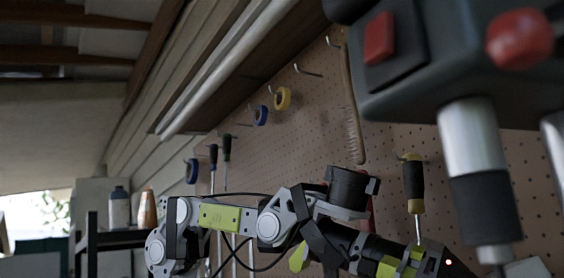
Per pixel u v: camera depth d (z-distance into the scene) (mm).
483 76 281
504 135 644
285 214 609
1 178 5541
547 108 377
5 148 4377
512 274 497
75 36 3062
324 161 1057
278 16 952
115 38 3049
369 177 577
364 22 339
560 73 307
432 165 762
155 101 3033
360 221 931
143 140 3350
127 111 3832
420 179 731
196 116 1739
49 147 4677
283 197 615
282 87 1159
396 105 328
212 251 1740
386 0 318
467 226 308
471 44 268
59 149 4836
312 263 1093
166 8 2510
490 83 296
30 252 6710
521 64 213
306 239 583
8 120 3656
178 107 1530
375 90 330
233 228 659
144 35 3052
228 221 667
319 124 1081
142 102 3442
